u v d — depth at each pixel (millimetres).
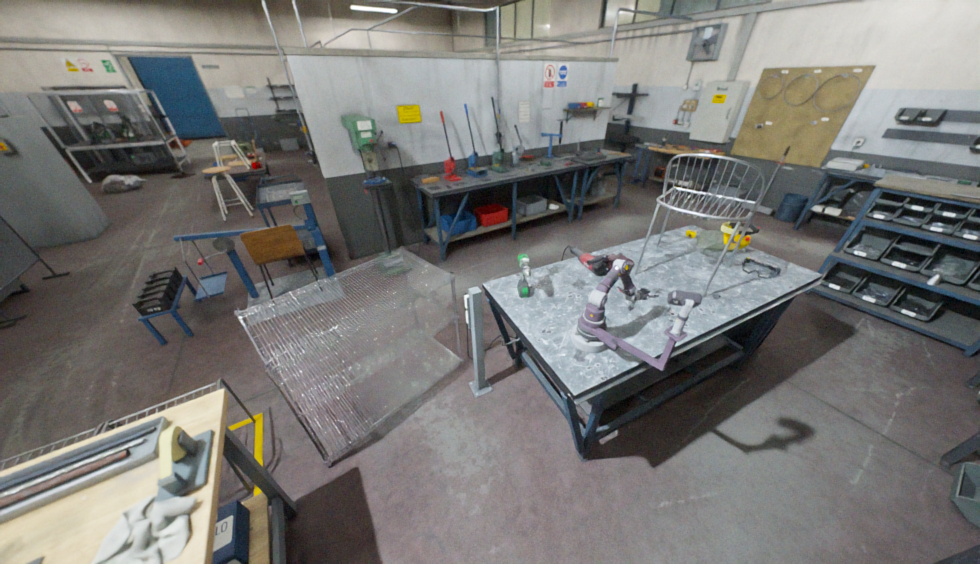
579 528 1529
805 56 4222
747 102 4881
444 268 3640
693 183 5738
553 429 1960
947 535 1491
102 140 7216
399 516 1578
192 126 11662
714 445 1865
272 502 1433
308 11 8930
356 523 1555
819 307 2962
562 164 4272
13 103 7055
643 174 6526
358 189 3497
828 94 4141
